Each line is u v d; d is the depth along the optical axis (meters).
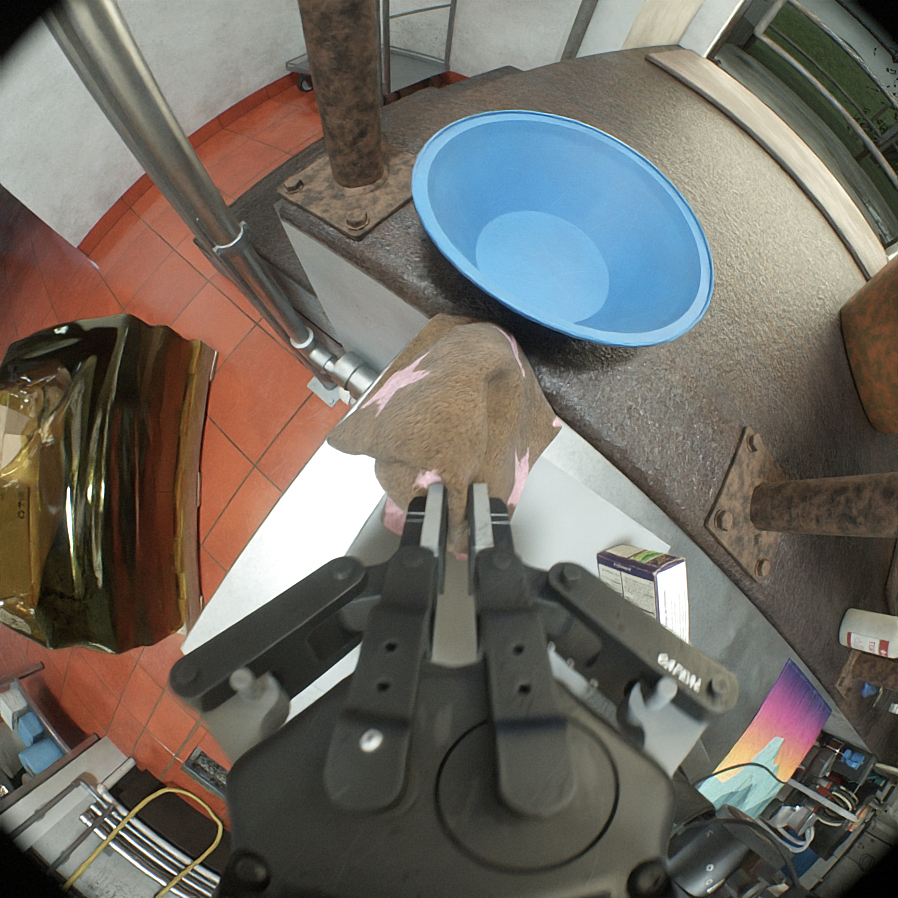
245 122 1.103
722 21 0.318
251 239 0.436
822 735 0.532
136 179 0.895
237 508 0.904
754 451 0.256
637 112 0.336
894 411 0.248
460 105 0.291
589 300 0.262
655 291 0.223
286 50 0.916
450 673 0.061
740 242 0.312
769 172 0.381
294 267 0.437
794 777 0.587
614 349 0.261
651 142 0.323
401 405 0.142
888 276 0.205
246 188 1.046
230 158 1.062
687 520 0.257
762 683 0.249
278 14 0.670
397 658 0.058
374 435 0.141
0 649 0.552
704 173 0.329
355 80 0.141
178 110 0.789
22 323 0.830
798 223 0.362
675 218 0.207
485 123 0.191
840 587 0.269
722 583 0.257
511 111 0.192
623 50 0.399
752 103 0.451
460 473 0.120
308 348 0.582
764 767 0.227
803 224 0.367
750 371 0.280
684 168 0.322
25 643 0.628
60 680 0.650
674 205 0.203
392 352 0.425
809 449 0.282
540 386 0.257
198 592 0.823
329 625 0.088
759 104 0.469
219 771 0.793
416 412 0.134
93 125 0.482
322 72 0.129
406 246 0.254
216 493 0.902
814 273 0.341
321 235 0.260
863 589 0.278
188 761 0.759
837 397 0.305
